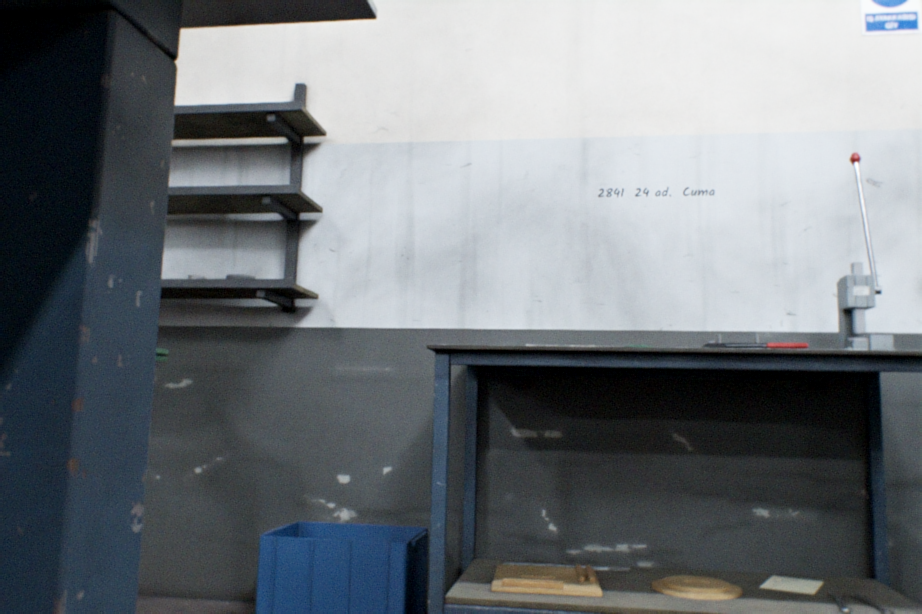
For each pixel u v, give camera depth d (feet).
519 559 9.245
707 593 7.396
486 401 9.553
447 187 9.995
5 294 0.758
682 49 9.800
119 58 0.792
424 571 9.030
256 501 9.796
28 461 0.731
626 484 9.186
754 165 9.476
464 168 9.997
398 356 9.787
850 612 6.911
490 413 9.527
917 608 7.154
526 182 9.855
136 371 0.825
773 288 9.249
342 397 9.819
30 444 0.733
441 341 9.735
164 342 10.263
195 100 10.679
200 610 9.186
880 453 8.580
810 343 9.105
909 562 8.644
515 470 9.391
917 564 8.630
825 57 9.530
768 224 9.358
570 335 9.516
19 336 0.749
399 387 9.732
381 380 9.777
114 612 0.787
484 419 9.527
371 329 9.885
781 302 9.214
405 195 10.062
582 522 9.199
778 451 8.995
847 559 8.737
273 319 10.090
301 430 9.837
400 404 9.701
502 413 9.506
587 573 8.064
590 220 9.673
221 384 10.071
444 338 9.734
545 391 9.468
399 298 9.887
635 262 9.523
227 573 9.724
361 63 10.400
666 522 9.065
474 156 10.000
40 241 0.760
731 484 9.020
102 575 0.768
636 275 9.500
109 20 0.783
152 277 0.855
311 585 8.179
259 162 10.417
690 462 9.117
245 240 10.294
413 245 9.955
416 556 8.593
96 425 0.757
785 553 8.837
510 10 10.200
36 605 0.710
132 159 0.816
